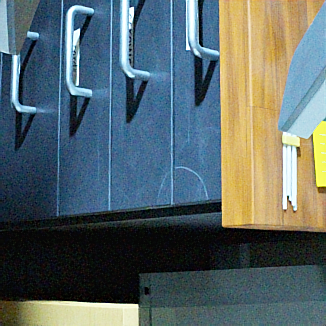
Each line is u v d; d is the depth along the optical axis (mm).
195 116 791
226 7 705
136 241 1417
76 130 949
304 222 699
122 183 871
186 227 1013
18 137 1054
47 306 959
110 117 901
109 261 1477
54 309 946
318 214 713
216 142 764
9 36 168
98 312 878
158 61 843
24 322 997
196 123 788
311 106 165
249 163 666
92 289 1445
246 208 664
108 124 901
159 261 1554
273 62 696
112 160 889
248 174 666
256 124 672
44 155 999
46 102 1008
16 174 1049
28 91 1046
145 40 864
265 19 696
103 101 912
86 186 923
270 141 681
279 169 685
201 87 788
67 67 915
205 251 1635
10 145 1069
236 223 671
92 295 1374
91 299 1138
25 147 1038
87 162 926
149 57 855
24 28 176
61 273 1406
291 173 695
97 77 926
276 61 699
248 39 681
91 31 945
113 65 904
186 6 816
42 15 1038
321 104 163
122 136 879
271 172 678
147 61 857
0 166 1085
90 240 1379
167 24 837
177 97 814
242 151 674
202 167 776
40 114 1016
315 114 168
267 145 678
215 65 775
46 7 1032
